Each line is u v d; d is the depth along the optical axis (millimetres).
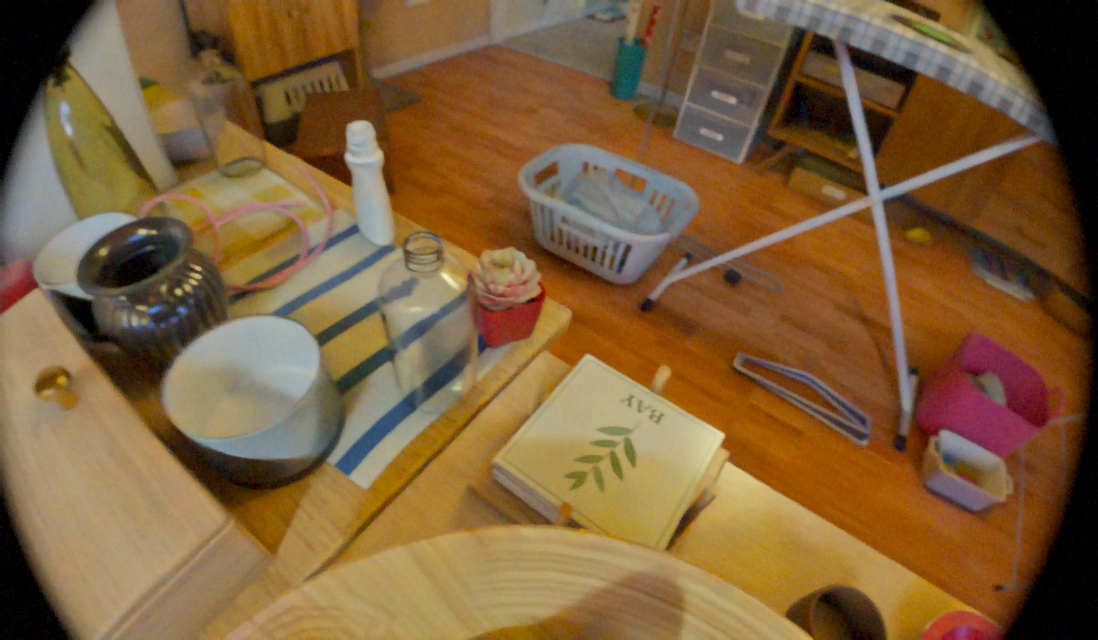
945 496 1147
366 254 461
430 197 1829
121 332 296
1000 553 1039
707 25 1964
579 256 1570
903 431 1250
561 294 1530
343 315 407
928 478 1148
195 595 223
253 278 427
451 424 347
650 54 2557
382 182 440
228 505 291
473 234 1698
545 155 1599
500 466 252
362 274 442
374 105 1801
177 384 281
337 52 1899
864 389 1373
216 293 336
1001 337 1600
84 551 196
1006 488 1170
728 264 1702
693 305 1549
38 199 398
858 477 1173
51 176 400
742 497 284
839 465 1193
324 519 293
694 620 179
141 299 277
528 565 185
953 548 1050
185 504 220
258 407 330
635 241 1349
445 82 2599
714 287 1619
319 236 474
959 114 1546
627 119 2462
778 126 2079
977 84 698
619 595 188
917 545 1055
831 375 1399
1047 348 1591
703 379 1347
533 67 2864
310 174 550
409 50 2628
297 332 317
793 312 1571
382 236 459
